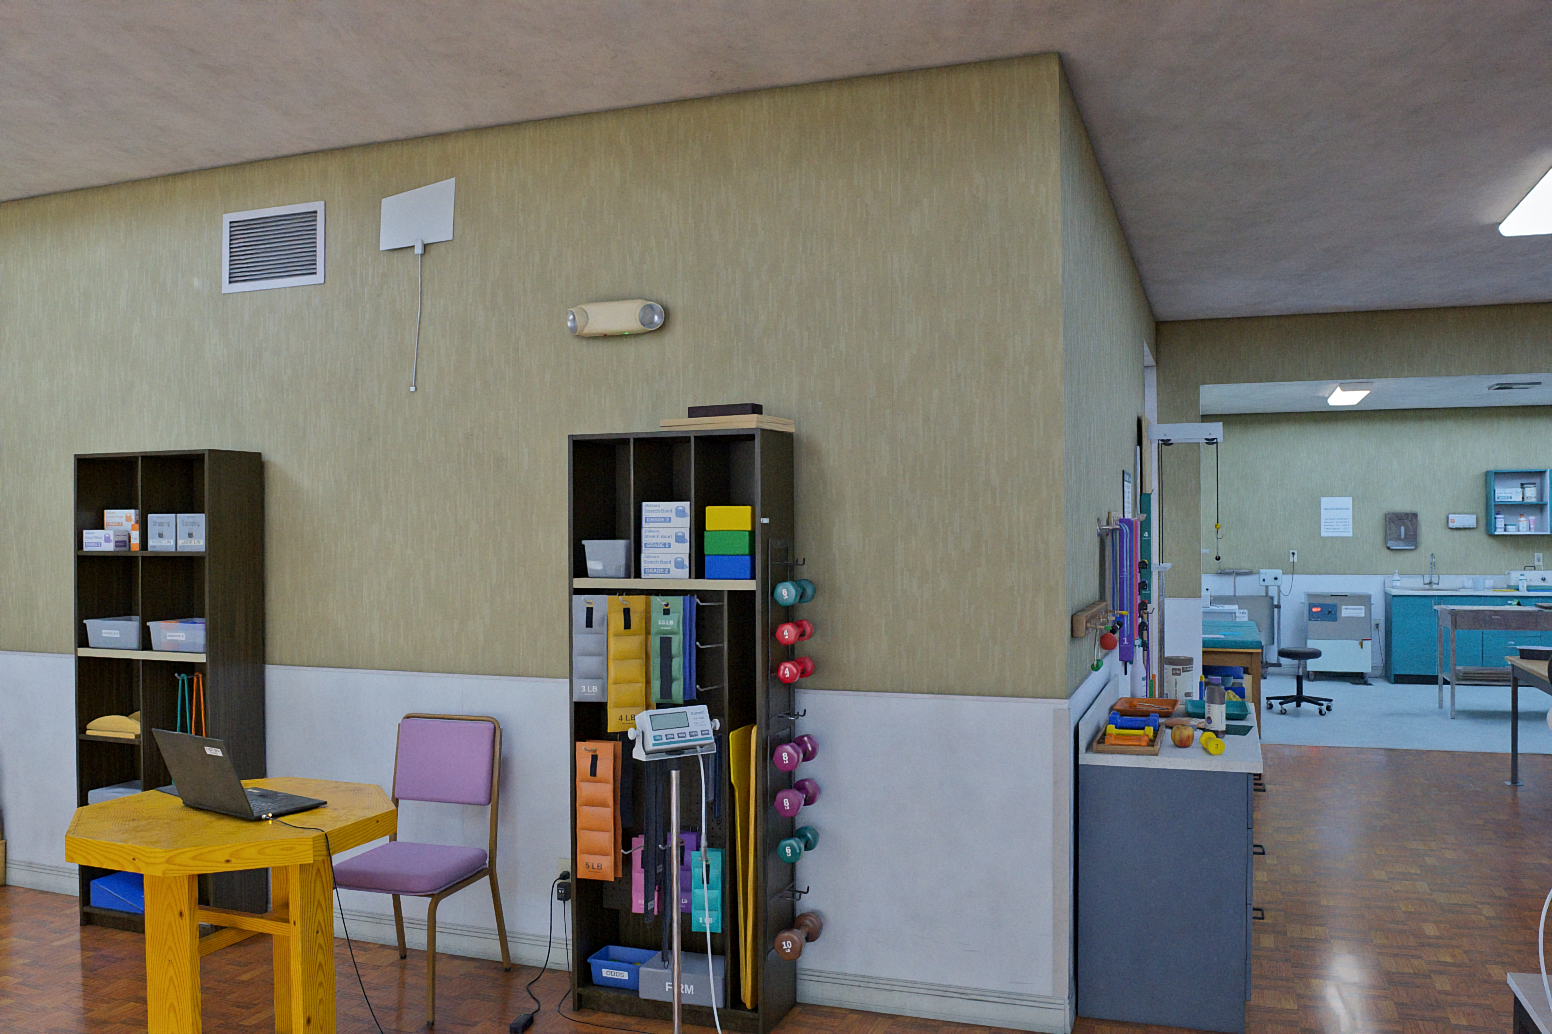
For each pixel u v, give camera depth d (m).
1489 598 11.519
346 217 4.725
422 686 4.584
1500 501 11.786
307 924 3.395
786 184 4.115
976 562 3.894
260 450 4.861
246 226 4.904
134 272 5.100
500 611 4.480
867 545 4.015
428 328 4.592
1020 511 3.848
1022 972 3.828
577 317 4.262
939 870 3.920
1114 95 4.200
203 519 4.591
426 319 4.596
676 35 3.675
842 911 4.028
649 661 3.948
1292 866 5.590
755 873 3.797
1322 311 8.508
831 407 4.058
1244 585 12.850
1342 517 12.531
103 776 4.887
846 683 4.036
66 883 5.206
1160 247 6.543
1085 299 4.444
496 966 4.400
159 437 5.044
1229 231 6.172
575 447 4.016
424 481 4.594
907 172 3.974
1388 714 9.973
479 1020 3.907
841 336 4.048
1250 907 3.741
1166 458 8.932
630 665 3.884
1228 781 3.765
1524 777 7.408
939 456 3.935
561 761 4.383
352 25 3.557
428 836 4.574
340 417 4.728
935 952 3.922
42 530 5.276
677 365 4.246
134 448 5.092
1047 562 3.819
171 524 4.646
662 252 4.268
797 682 4.093
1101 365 4.986
